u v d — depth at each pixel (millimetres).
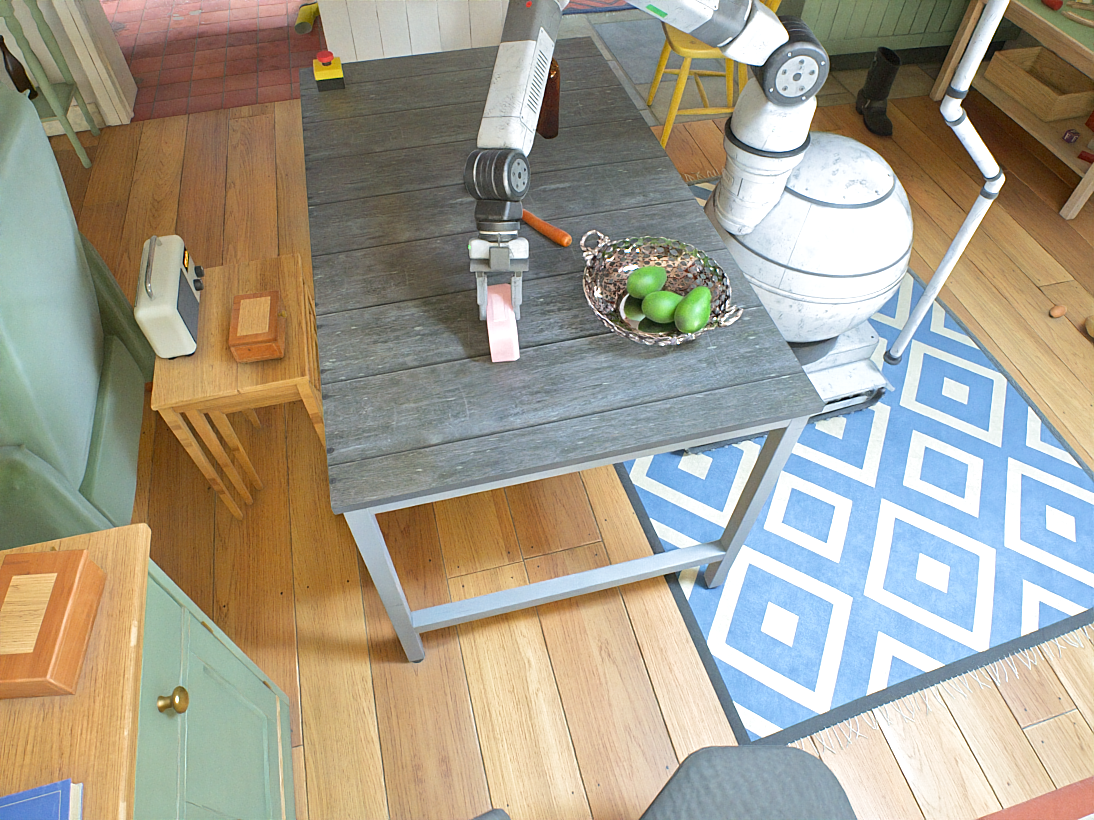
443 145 1607
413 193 1494
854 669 1643
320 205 1465
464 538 1846
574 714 1581
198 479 1941
